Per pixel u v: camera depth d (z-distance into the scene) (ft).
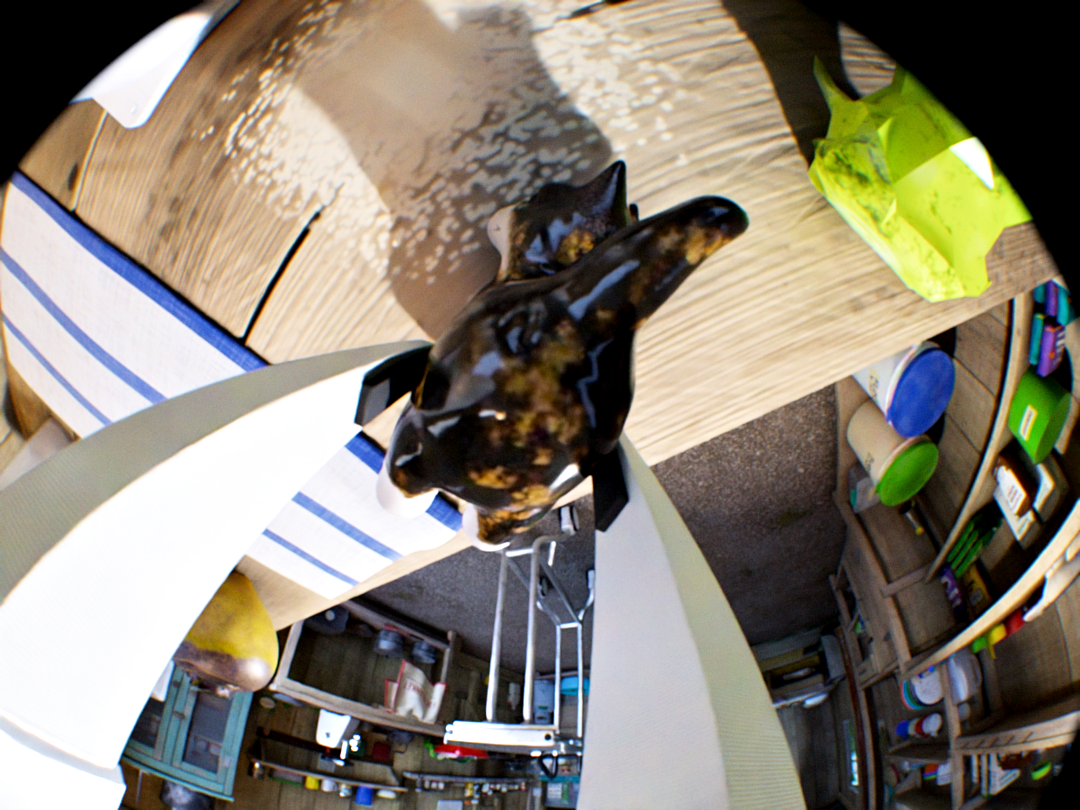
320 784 5.683
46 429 0.394
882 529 3.177
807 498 4.051
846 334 0.252
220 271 0.253
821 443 3.270
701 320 0.298
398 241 0.256
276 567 0.796
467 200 0.228
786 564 5.453
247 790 4.399
